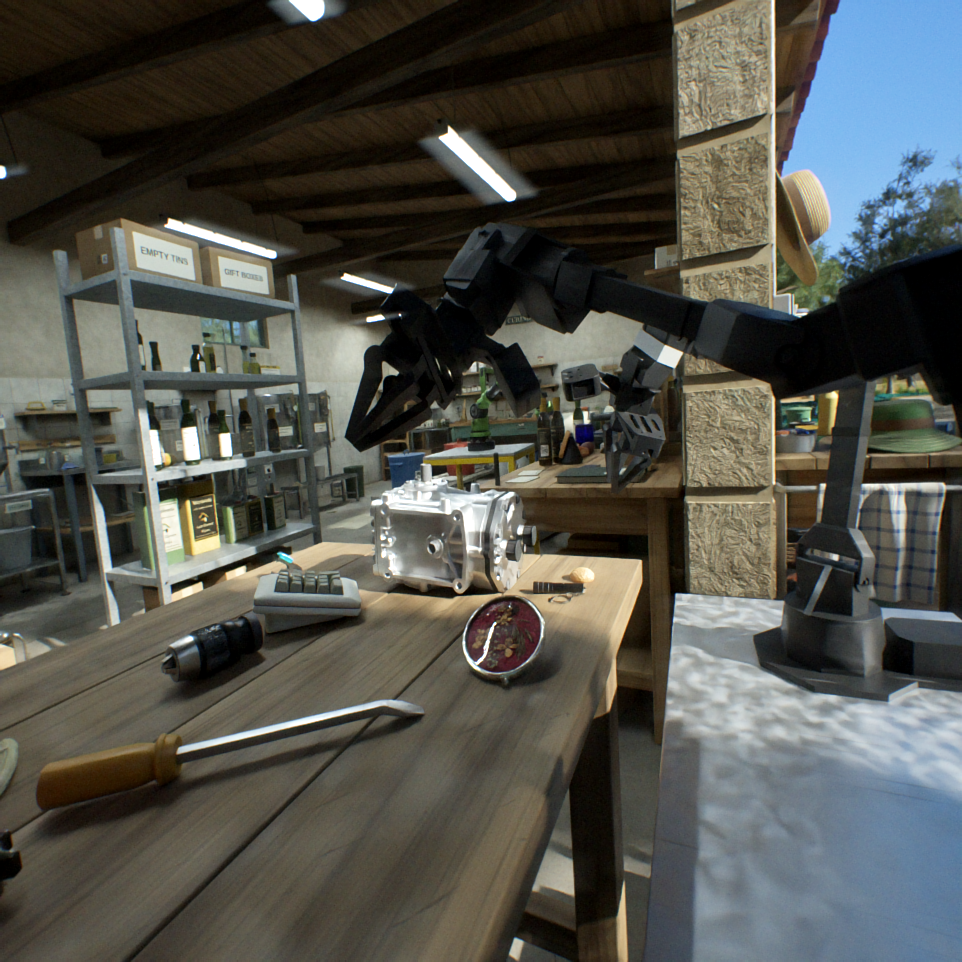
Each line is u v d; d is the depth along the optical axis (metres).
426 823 0.354
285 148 4.851
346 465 8.257
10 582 4.296
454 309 0.459
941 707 0.643
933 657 0.687
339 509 6.570
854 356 0.234
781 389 0.263
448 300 0.457
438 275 8.703
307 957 0.272
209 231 4.655
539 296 0.433
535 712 0.471
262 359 6.750
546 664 0.555
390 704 0.474
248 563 2.612
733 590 1.277
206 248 2.422
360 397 0.437
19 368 4.377
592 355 7.727
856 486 0.732
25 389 4.412
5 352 4.293
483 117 3.978
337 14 2.689
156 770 0.400
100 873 0.335
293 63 3.437
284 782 0.406
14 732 0.510
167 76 3.718
